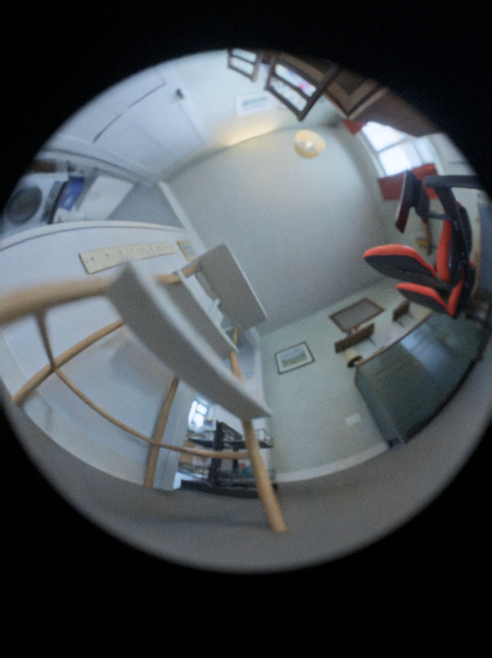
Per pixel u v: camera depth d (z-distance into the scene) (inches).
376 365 33.61
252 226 73.18
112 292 4.76
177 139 24.51
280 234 75.14
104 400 10.36
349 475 11.95
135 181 50.71
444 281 8.72
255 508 6.18
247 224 72.61
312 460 29.37
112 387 12.51
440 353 17.73
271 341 99.93
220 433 23.51
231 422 57.25
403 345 31.05
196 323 17.22
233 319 24.76
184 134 23.39
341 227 70.15
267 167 54.81
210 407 160.34
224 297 23.36
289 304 97.60
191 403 24.29
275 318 103.29
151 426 14.51
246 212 69.12
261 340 106.77
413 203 8.89
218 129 30.01
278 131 39.80
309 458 30.55
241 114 22.49
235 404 9.02
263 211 68.72
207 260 20.32
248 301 23.70
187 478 21.59
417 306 48.08
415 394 17.88
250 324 25.97
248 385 79.94
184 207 66.05
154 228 35.93
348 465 21.08
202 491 11.46
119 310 5.23
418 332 28.28
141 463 8.55
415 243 41.01
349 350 52.39
